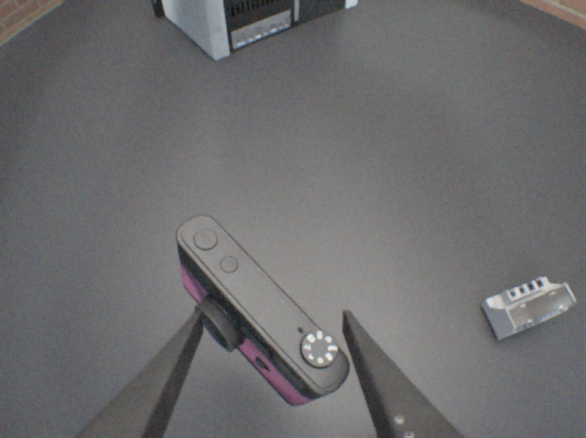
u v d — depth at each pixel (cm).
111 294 37.3
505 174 45.4
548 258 39.4
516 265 39.0
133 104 51.8
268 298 18.4
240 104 51.4
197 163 46.1
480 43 60.5
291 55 57.3
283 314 18.1
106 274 38.5
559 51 60.9
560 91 54.7
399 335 35.4
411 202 43.2
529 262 39.2
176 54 57.8
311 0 59.2
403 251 39.9
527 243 40.4
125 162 46.3
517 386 32.5
